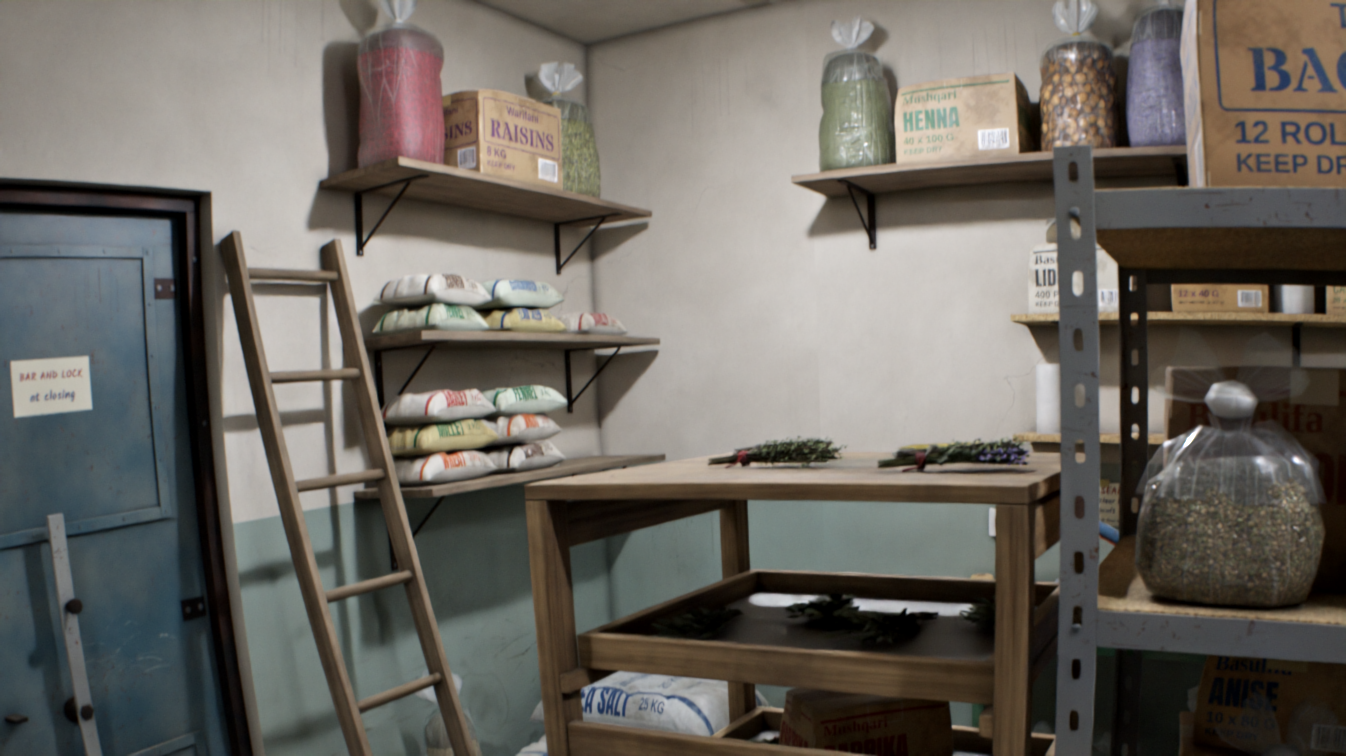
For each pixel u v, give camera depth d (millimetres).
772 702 3667
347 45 2438
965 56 2875
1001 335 3044
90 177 1843
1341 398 900
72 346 1955
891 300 3164
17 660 1905
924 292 3113
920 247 3084
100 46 1790
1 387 1809
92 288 1979
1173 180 2716
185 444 2274
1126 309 1291
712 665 1136
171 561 2268
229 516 2328
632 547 3773
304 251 2431
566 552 1185
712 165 3306
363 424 2530
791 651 1092
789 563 3519
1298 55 770
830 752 1078
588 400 3641
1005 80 2583
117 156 1894
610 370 3649
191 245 2166
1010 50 2814
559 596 1179
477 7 2868
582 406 3612
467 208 2956
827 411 3339
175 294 2186
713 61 3214
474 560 3162
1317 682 1088
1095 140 2563
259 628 2427
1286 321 2508
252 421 2352
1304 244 971
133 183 1945
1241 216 780
